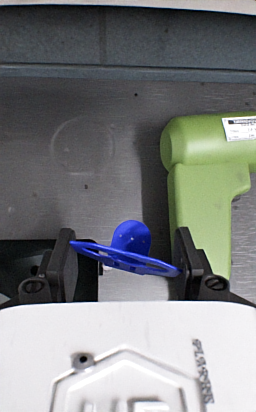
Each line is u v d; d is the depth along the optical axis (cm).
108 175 36.7
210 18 34.3
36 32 35.6
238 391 8.0
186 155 31.1
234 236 35.5
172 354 9.0
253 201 36.9
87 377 8.3
